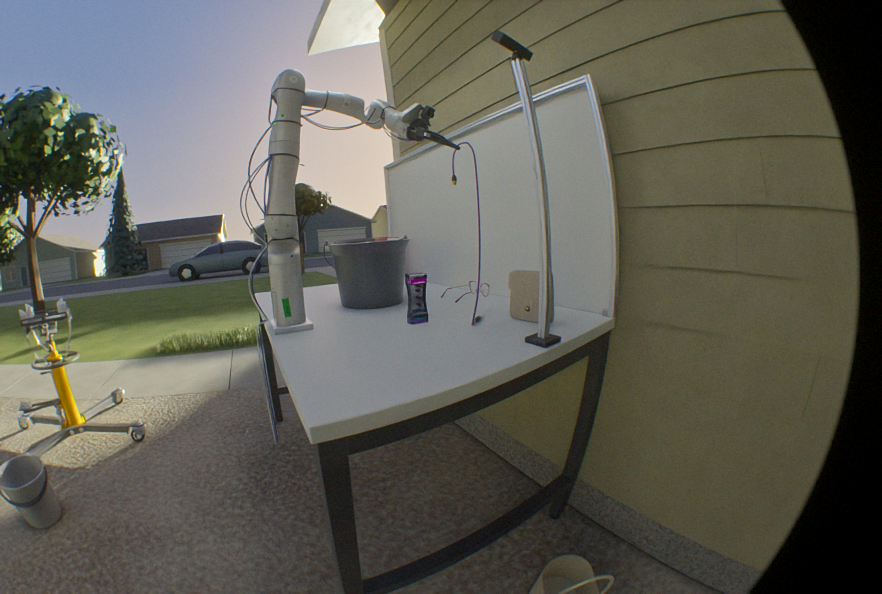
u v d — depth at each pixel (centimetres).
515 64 52.9
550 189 83.7
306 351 70.1
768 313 22.4
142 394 198.8
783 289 18.0
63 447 114.9
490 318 82.8
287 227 83.4
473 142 113.4
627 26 43.5
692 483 34.3
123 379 223.6
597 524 62.6
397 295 111.6
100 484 96.2
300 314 88.6
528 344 59.5
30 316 125.1
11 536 39.6
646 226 58.0
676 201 47.5
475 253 122.7
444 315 91.6
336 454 41.8
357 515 97.0
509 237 103.9
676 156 44.9
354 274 108.0
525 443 104.5
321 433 39.7
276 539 84.7
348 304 112.7
